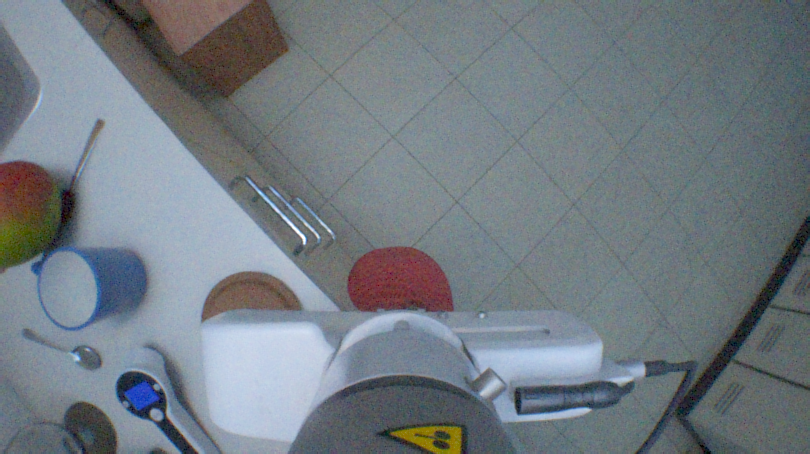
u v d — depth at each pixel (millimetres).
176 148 415
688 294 1441
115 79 407
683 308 1441
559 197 1389
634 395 1438
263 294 409
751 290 1467
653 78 1402
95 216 411
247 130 1311
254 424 164
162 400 376
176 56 1282
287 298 418
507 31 1358
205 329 165
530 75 1368
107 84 406
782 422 969
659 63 1402
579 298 1406
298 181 1329
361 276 408
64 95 402
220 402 164
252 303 408
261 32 1100
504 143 1370
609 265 1411
